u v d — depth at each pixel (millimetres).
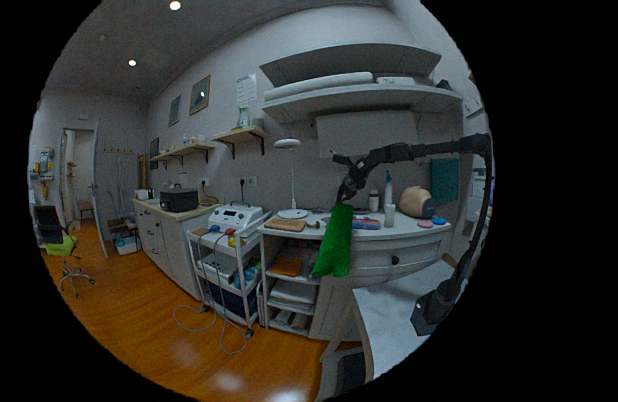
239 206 982
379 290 255
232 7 816
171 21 792
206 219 1017
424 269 216
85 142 2107
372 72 625
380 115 540
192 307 769
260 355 393
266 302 615
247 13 920
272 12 904
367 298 246
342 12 625
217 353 382
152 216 1065
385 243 361
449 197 342
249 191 1095
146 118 2344
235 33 1163
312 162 870
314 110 721
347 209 425
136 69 1313
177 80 1732
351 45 461
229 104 1190
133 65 1198
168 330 466
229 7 810
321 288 466
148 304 645
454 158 319
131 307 519
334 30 706
